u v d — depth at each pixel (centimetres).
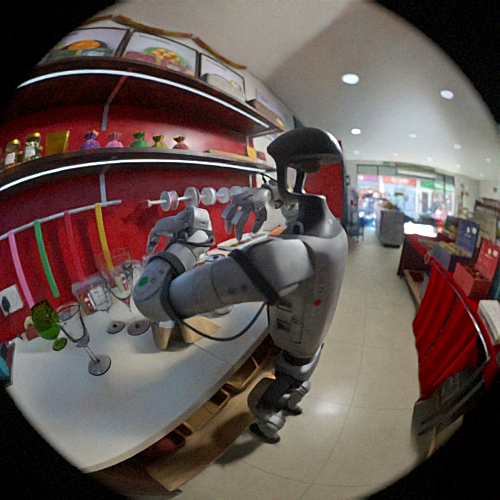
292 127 216.0
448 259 66.7
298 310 28.1
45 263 30.6
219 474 29.5
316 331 27.6
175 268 26.3
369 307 156.8
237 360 31.2
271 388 36.7
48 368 14.8
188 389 23.8
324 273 23.9
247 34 59.7
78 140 36.5
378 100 127.8
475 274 35.8
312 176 225.5
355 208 380.8
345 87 124.3
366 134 265.7
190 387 24.3
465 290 39.8
